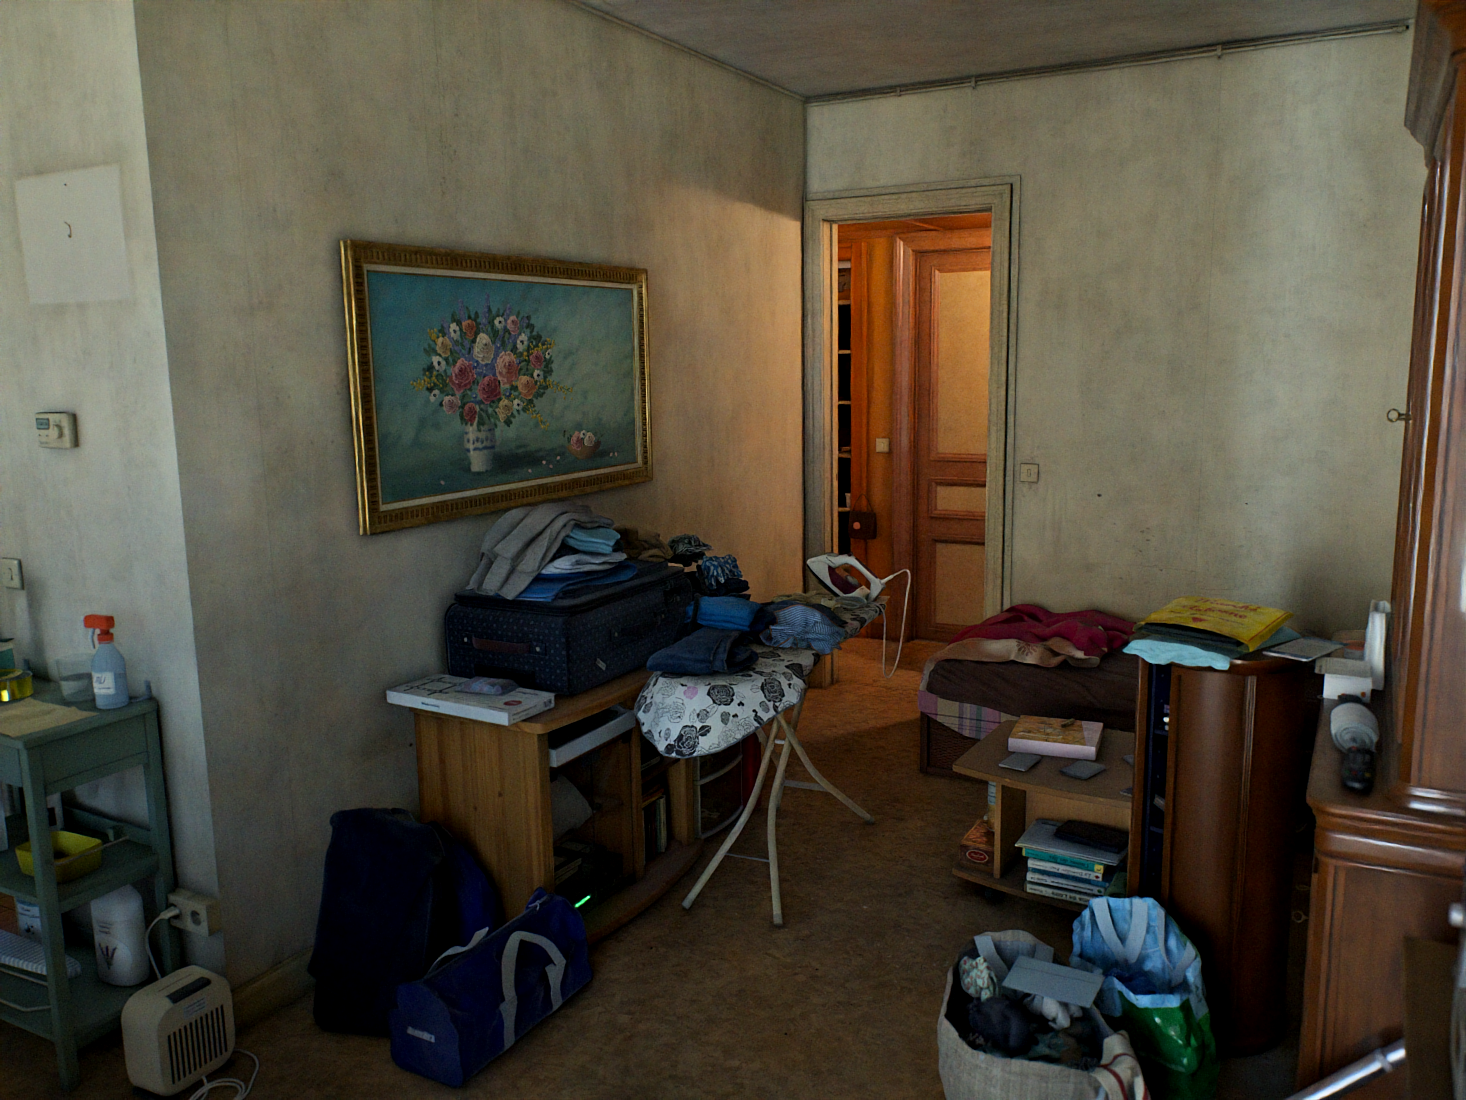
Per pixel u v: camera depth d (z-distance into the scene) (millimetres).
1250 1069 2730
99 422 2820
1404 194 4389
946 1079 2467
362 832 3022
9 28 2751
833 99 5386
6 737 2600
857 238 6531
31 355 2907
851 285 6586
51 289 2828
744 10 4028
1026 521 5264
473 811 3304
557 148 3860
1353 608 4688
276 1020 3005
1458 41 1747
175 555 2761
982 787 4512
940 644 6699
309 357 3021
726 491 5032
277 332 2928
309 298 3009
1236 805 2690
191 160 2687
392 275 3226
